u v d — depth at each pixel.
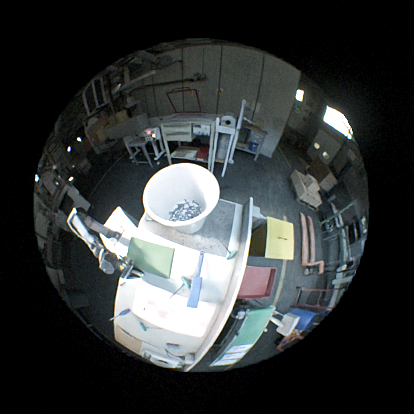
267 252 0.678
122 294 0.293
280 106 1.019
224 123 1.044
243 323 0.343
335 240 0.982
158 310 0.284
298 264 1.007
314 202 1.387
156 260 0.437
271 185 1.881
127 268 0.302
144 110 1.960
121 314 0.162
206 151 1.958
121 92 0.968
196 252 0.473
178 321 0.256
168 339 0.156
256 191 1.767
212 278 0.405
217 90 1.279
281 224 0.800
